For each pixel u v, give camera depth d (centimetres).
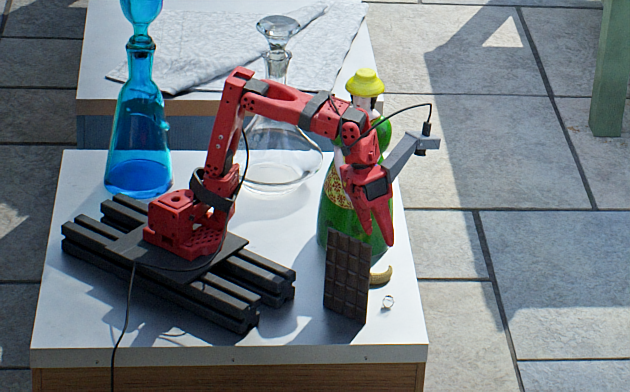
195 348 210.7
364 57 293.4
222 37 293.9
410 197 378.0
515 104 425.3
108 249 220.2
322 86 279.0
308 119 212.2
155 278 218.7
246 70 217.2
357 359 215.5
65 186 242.1
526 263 357.9
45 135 386.5
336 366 215.5
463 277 350.4
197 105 273.1
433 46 451.7
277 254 231.6
